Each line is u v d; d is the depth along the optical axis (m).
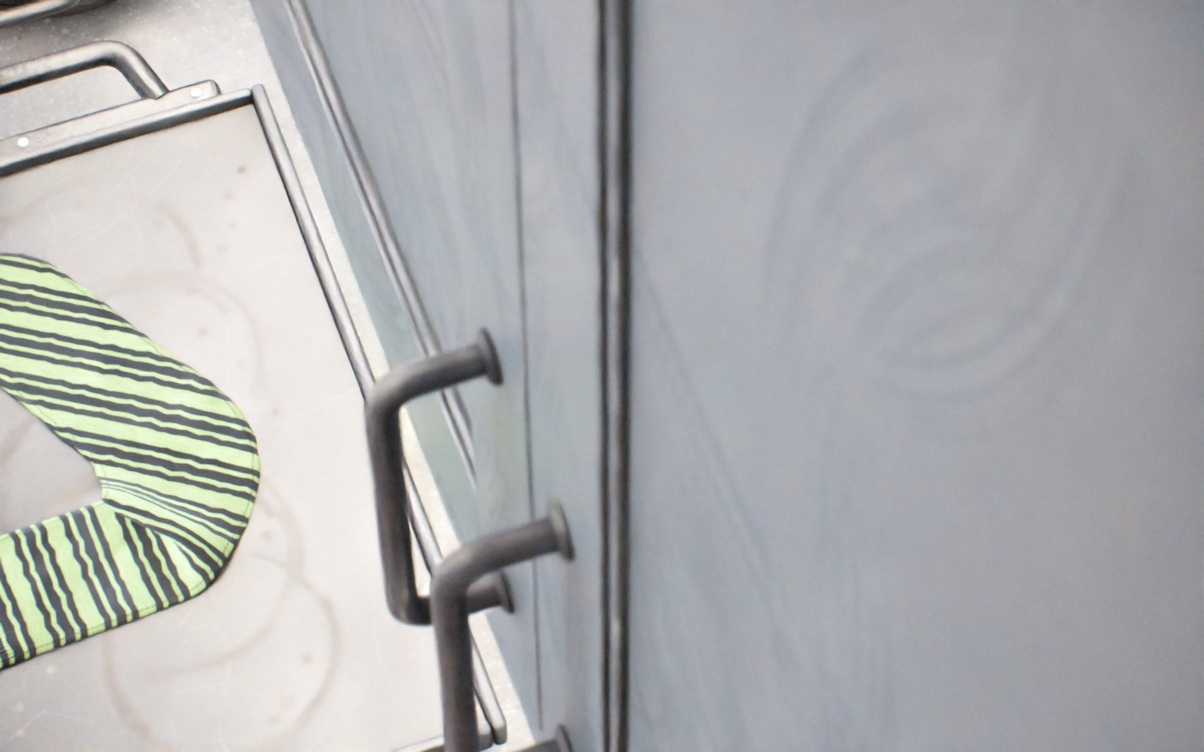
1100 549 0.530
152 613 1.762
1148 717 0.530
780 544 0.749
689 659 0.893
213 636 1.754
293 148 1.995
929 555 0.630
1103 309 0.496
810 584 0.732
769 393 0.718
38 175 1.922
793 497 0.724
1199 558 0.486
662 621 0.914
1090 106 0.476
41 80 1.960
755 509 0.763
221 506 1.795
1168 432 0.484
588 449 0.907
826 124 0.613
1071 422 0.526
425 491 1.863
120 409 1.830
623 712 1.011
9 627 1.755
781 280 0.679
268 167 1.923
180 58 2.035
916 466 0.621
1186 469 0.481
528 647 1.125
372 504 1.798
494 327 1.001
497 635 1.206
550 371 0.929
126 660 1.746
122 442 1.818
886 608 0.673
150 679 1.740
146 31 2.047
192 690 1.736
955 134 0.541
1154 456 0.492
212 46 2.040
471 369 1.013
